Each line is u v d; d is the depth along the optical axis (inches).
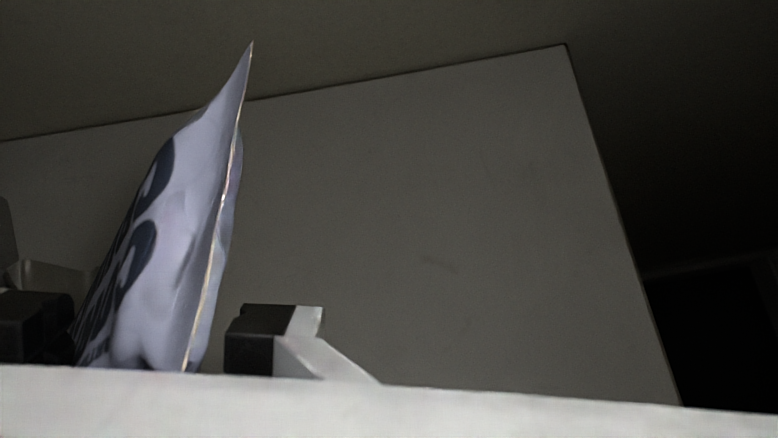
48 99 13.44
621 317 13.18
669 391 12.76
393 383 12.84
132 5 11.32
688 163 25.40
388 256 13.60
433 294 13.35
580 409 2.96
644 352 12.98
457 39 14.16
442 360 12.96
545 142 14.33
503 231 13.73
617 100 18.72
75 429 2.56
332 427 2.66
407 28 13.42
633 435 2.77
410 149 14.31
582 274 13.45
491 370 12.89
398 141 14.37
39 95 13.26
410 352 13.01
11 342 4.41
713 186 29.14
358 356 13.00
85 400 2.76
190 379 3.01
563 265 13.51
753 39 16.90
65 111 13.95
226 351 4.41
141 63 12.87
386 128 14.47
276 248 13.67
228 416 2.70
